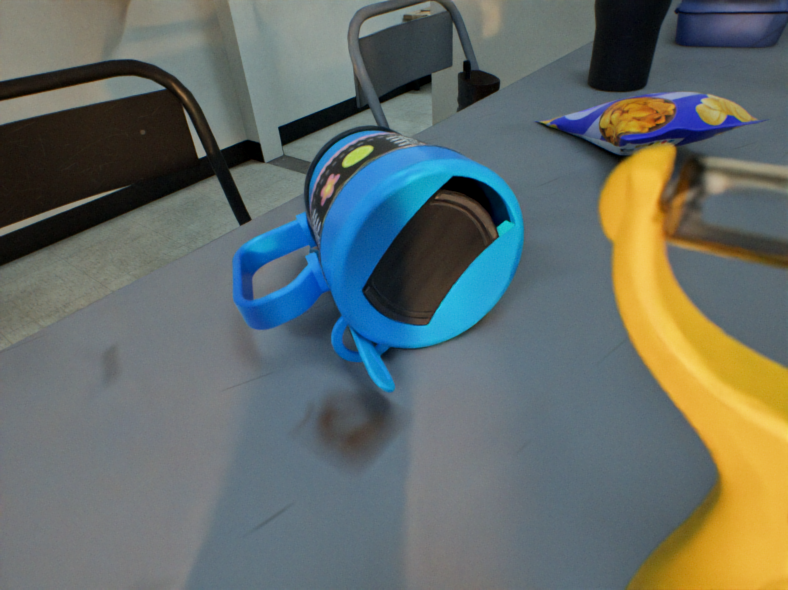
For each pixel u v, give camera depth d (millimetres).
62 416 248
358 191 220
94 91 1904
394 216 224
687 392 75
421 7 3175
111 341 291
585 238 347
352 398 245
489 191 252
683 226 64
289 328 290
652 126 387
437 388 246
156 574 184
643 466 206
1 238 1823
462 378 250
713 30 725
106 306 319
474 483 204
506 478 205
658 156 64
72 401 255
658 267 72
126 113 736
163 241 1921
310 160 2482
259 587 178
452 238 247
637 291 72
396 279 247
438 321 264
